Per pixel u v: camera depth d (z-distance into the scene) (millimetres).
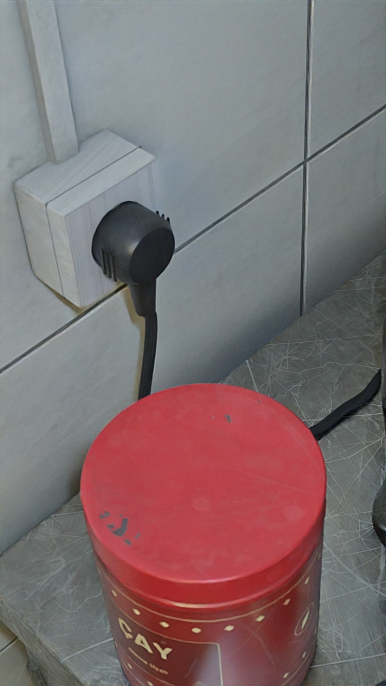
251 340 780
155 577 452
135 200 532
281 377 729
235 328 754
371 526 639
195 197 640
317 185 738
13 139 510
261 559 454
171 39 555
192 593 455
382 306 773
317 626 563
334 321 765
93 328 632
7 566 634
